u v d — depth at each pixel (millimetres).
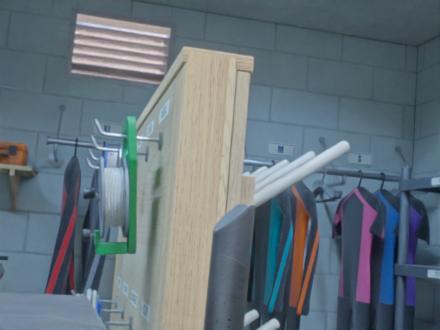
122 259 1385
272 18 3419
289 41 3507
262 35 3473
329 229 3457
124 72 3320
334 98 3539
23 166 2783
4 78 3129
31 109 3146
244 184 816
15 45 3158
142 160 1188
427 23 3309
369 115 3580
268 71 3461
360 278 3001
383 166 3570
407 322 3013
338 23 3414
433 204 3363
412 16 3229
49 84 3178
